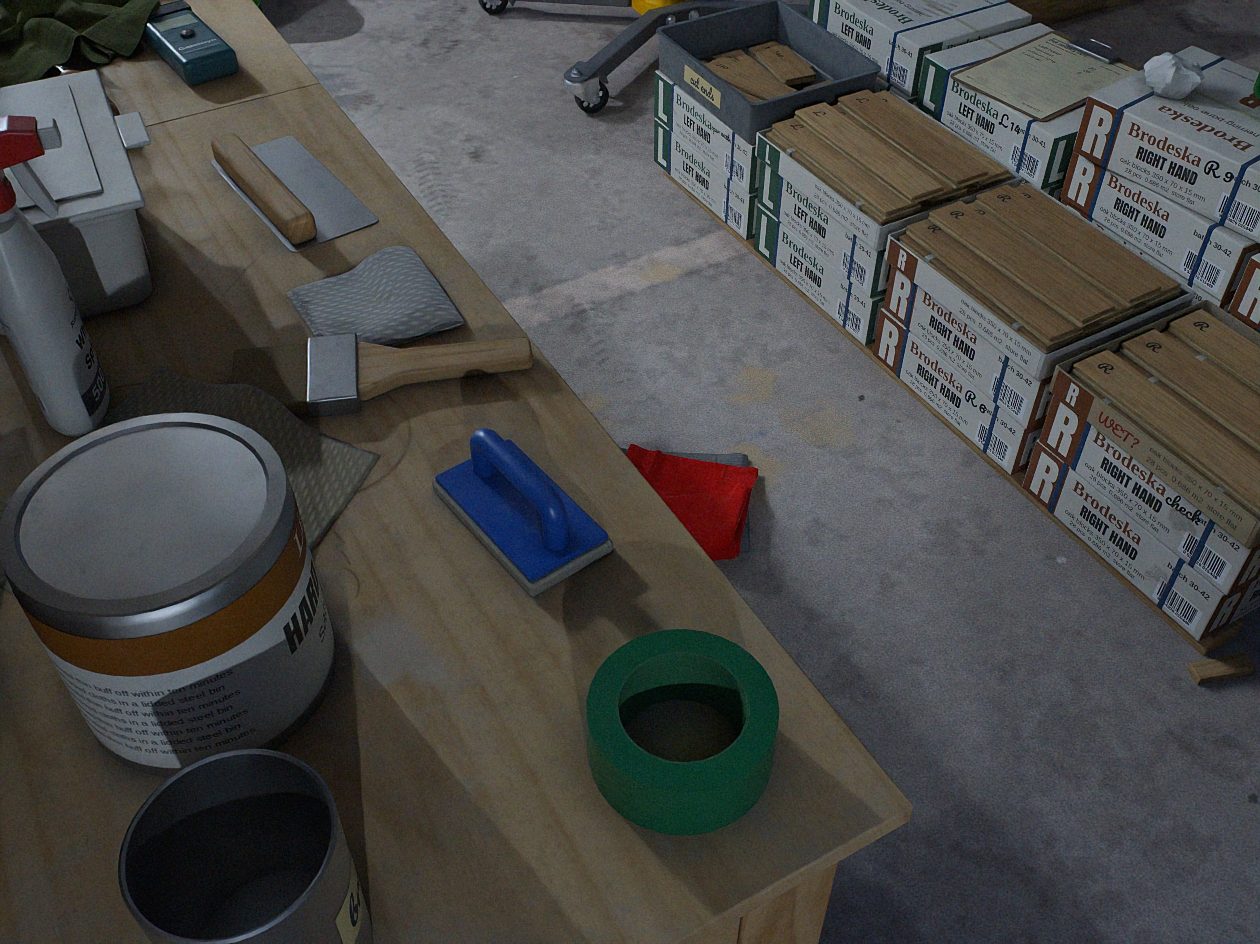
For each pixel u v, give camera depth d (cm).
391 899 67.0
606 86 309.4
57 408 91.1
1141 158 203.2
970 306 194.0
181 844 61.3
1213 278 200.0
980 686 177.9
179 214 115.9
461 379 98.4
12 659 78.8
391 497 89.0
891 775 167.5
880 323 219.4
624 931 65.6
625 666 72.2
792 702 76.1
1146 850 159.4
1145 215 207.5
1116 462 179.2
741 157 241.7
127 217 99.6
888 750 170.3
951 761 169.0
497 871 68.1
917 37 245.9
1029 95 227.6
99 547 65.0
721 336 236.6
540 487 81.1
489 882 67.7
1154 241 207.8
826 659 181.5
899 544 197.8
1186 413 173.8
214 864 64.3
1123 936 151.2
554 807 71.0
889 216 209.0
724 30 261.5
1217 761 168.8
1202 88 207.4
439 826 70.1
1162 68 203.4
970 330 198.0
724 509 199.0
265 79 135.2
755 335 236.8
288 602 69.0
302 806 62.5
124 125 107.0
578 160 283.7
